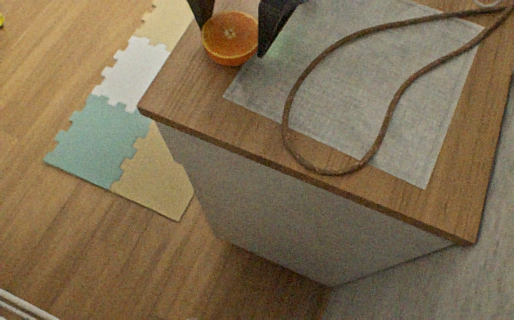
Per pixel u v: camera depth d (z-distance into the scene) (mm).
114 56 1425
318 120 424
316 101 433
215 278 1127
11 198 1218
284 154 409
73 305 1095
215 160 508
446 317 379
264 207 613
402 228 441
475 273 359
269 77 446
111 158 1263
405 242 479
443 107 431
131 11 1524
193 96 436
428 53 461
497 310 304
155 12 1509
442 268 433
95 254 1151
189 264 1142
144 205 1201
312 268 917
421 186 395
